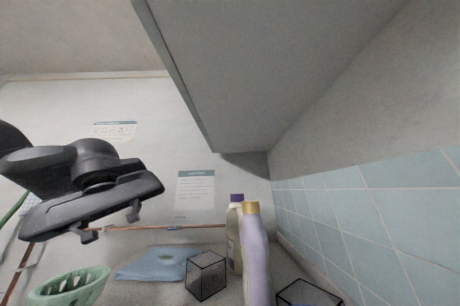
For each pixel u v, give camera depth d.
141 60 1.107
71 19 0.835
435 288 0.148
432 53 0.147
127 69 1.184
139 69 1.187
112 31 0.903
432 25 0.146
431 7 0.146
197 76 0.261
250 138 0.586
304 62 0.238
